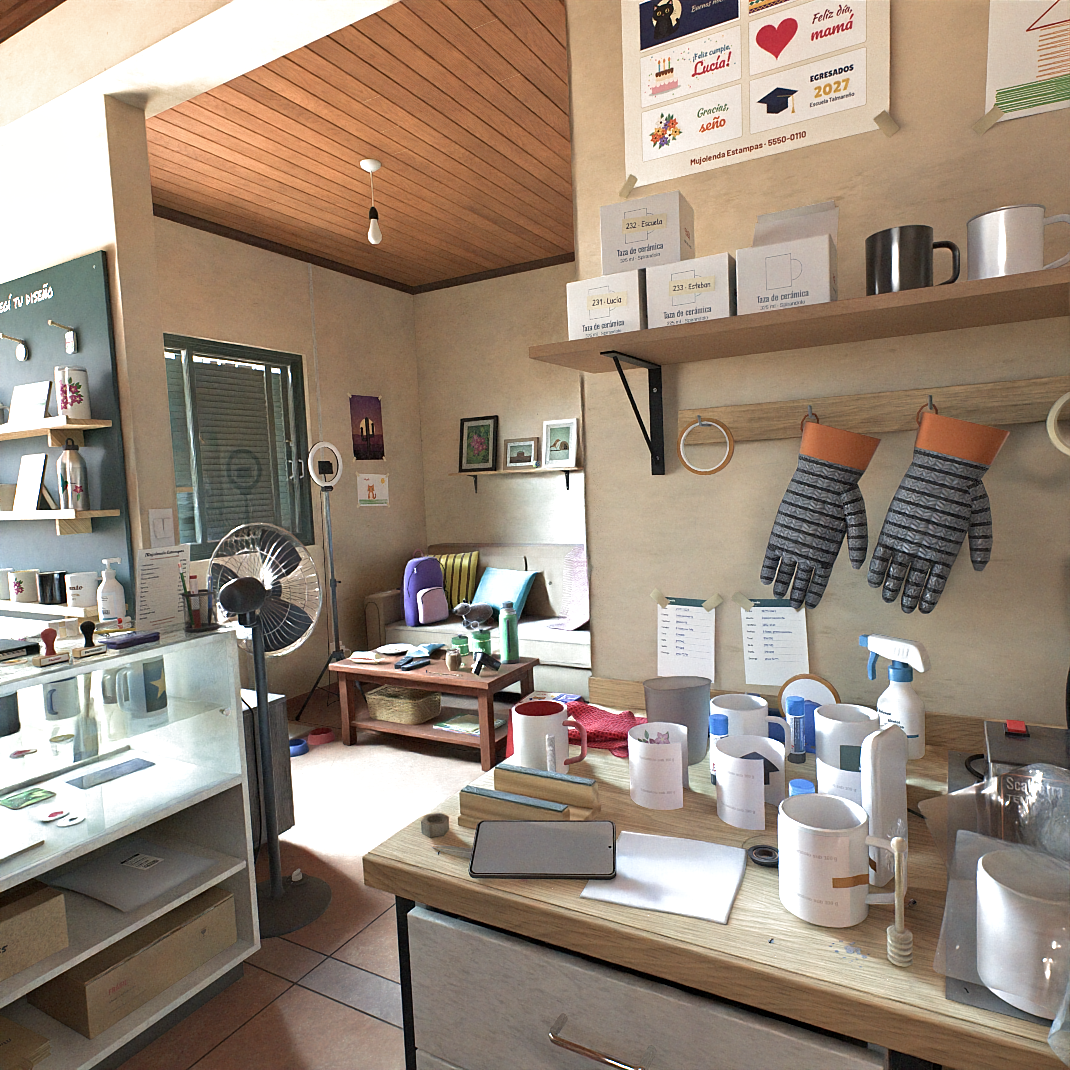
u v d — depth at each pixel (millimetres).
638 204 1108
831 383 1155
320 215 3771
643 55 1254
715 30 1192
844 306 917
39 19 2057
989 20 1013
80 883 1793
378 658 3591
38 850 1541
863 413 1117
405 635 4366
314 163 3166
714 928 693
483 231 4125
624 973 728
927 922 688
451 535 5256
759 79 1166
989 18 1013
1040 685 1054
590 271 1339
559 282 4663
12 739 2617
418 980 847
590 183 1324
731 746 955
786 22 1139
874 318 955
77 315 2165
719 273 1055
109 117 2053
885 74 1080
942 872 770
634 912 725
